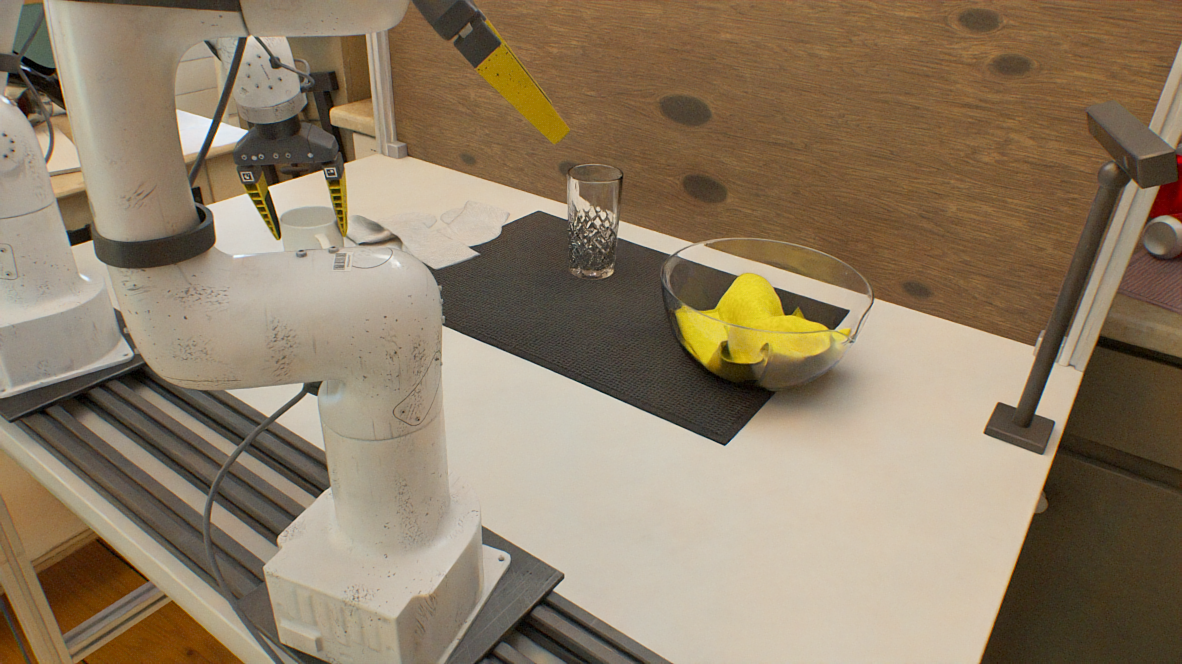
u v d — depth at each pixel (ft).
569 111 4.408
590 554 2.322
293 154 3.307
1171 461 3.673
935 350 3.379
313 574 1.751
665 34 3.889
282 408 1.777
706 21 3.740
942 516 2.506
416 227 4.237
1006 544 2.409
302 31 1.351
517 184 4.850
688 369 3.171
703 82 3.868
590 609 2.151
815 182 3.730
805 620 2.142
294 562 1.779
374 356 1.545
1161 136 2.828
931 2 3.158
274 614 1.835
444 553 1.816
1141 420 3.676
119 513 2.402
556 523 2.426
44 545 5.251
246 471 2.433
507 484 2.570
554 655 2.022
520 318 3.480
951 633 2.120
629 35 4.007
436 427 1.731
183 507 2.292
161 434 2.573
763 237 4.002
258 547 2.303
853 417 2.946
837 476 2.656
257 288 1.478
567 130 2.272
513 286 3.739
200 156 1.577
